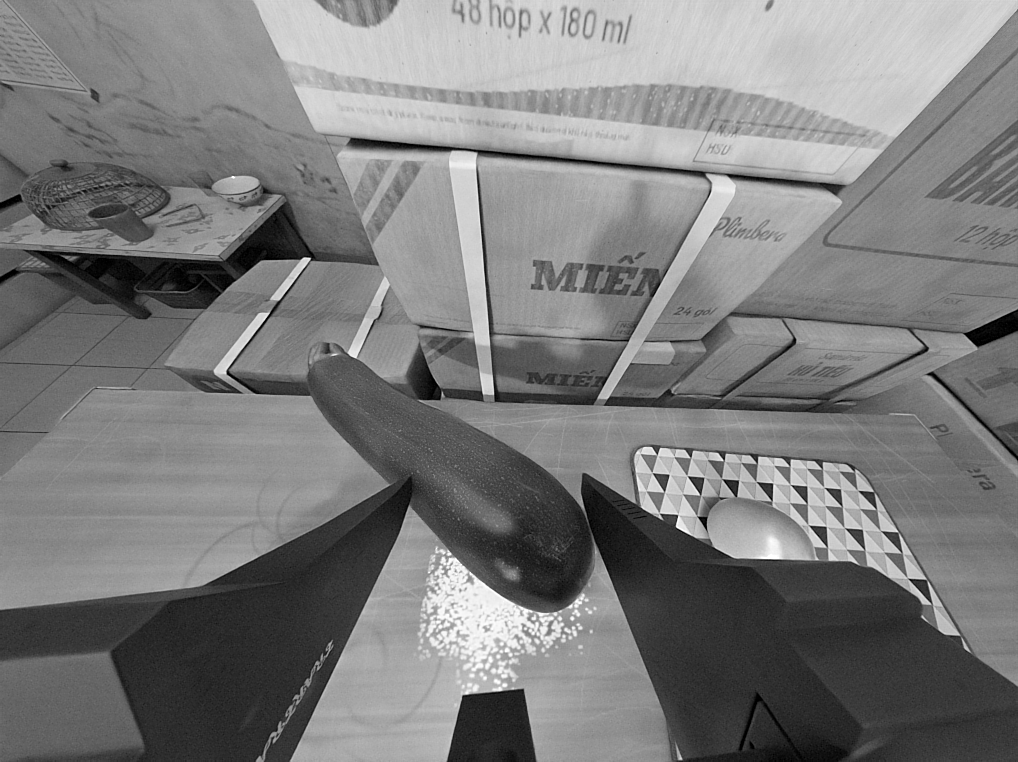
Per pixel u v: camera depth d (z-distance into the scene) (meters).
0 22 0.848
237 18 0.843
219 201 1.174
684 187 0.162
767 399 0.407
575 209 0.171
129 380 1.128
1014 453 0.340
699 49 0.121
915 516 0.293
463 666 0.203
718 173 0.168
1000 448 0.347
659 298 0.225
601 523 0.099
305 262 0.469
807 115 0.141
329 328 0.400
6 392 1.061
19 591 0.206
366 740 0.181
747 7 0.112
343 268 0.472
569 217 0.176
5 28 0.858
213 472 0.261
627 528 0.084
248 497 0.252
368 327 0.401
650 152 0.154
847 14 0.114
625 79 0.129
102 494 0.244
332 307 0.423
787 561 0.054
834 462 0.317
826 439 0.337
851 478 0.308
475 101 0.136
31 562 0.216
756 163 0.159
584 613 0.226
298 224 1.391
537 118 0.141
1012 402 0.341
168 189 1.193
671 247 0.193
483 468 0.107
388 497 0.092
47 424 1.009
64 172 0.974
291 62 0.125
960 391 0.382
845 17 0.114
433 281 0.220
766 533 0.206
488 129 0.145
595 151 0.154
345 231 1.423
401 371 0.372
